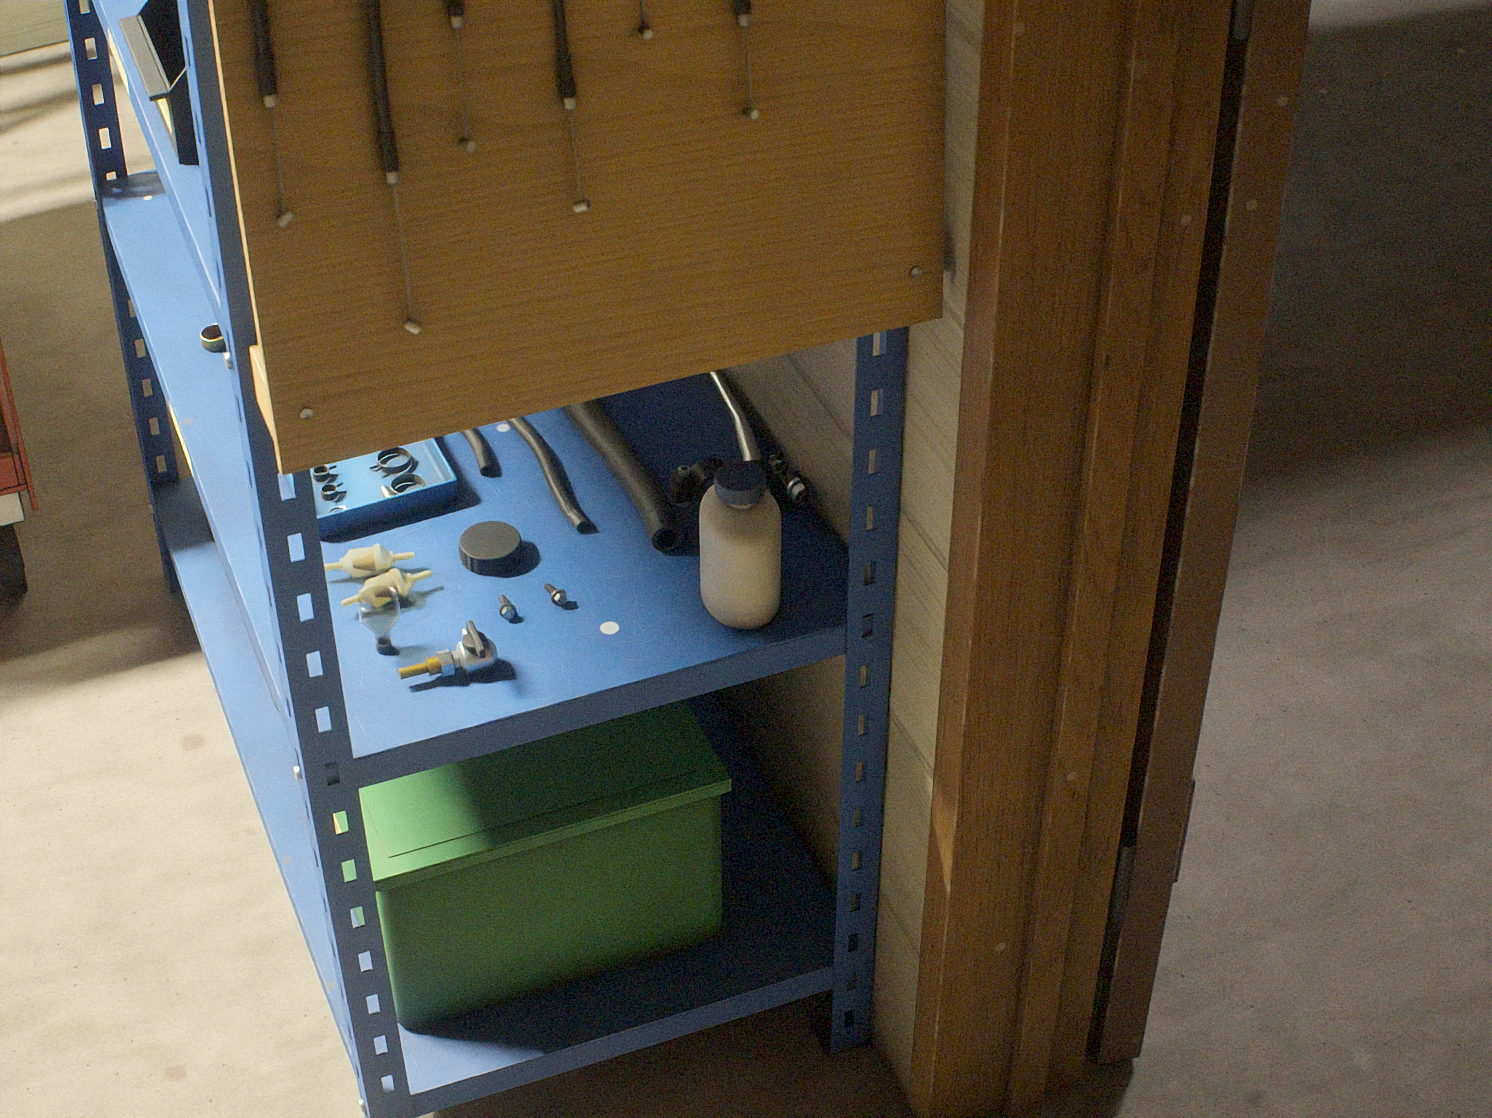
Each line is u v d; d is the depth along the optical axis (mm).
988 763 1719
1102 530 1593
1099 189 1418
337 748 1615
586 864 1887
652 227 1379
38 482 2686
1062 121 1374
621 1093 2039
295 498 1469
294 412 1354
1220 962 2151
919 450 1623
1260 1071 2055
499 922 1890
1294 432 2765
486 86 1284
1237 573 2568
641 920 1956
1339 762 2348
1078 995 1959
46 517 2637
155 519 2484
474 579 1775
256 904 2199
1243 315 1536
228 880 2221
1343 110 3373
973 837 1767
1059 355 1492
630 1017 1949
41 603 2524
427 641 1723
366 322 1340
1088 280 1462
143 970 2135
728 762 2175
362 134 1271
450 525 1823
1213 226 1508
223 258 1340
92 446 2738
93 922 2178
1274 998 2118
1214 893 2215
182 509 2453
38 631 2489
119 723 2382
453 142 1296
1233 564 2580
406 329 1353
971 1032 1930
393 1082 1862
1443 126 3348
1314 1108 2022
